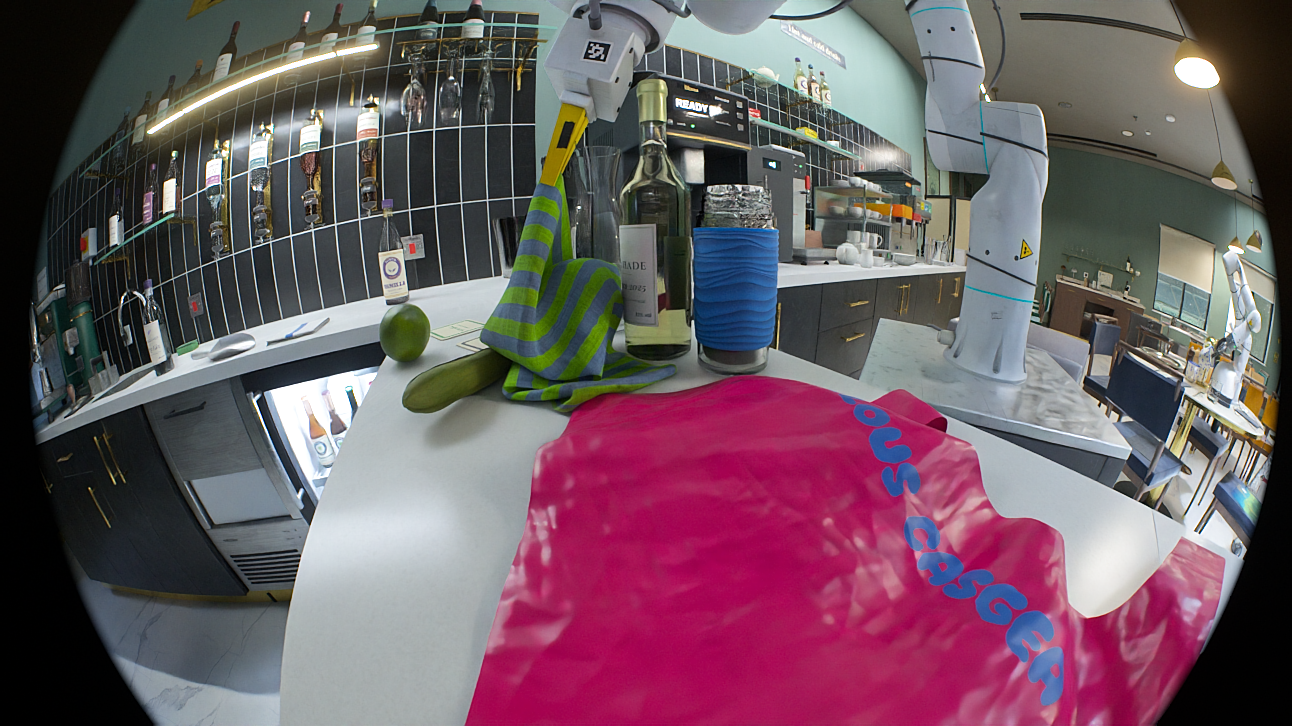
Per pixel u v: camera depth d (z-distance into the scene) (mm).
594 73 225
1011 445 175
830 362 1400
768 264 294
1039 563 69
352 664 65
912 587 102
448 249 1147
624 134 981
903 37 2011
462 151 1061
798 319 1202
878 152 2368
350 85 733
